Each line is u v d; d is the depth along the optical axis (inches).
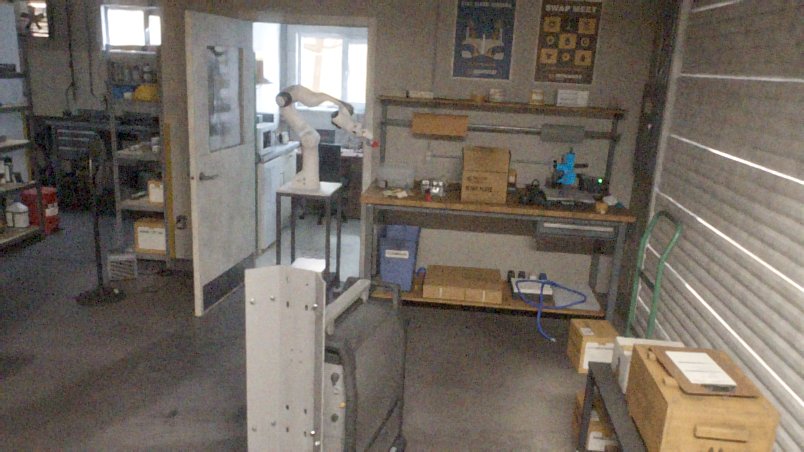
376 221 196.03
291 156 250.62
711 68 128.44
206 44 158.68
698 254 125.27
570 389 142.63
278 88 293.30
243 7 183.66
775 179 97.37
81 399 128.02
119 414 123.53
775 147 98.82
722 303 112.82
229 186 179.09
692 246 129.21
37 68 306.30
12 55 229.54
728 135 116.83
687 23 145.26
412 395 136.42
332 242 245.82
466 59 181.12
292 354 80.26
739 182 109.96
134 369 141.04
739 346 103.76
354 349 87.81
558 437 123.79
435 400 134.90
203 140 161.88
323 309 73.49
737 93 114.74
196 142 158.48
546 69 179.68
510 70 180.70
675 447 74.41
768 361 94.61
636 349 87.25
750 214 105.01
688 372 79.07
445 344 162.02
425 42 181.17
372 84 185.07
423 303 188.72
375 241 197.70
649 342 99.87
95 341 153.33
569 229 162.35
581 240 191.24
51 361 142.59
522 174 187.96
